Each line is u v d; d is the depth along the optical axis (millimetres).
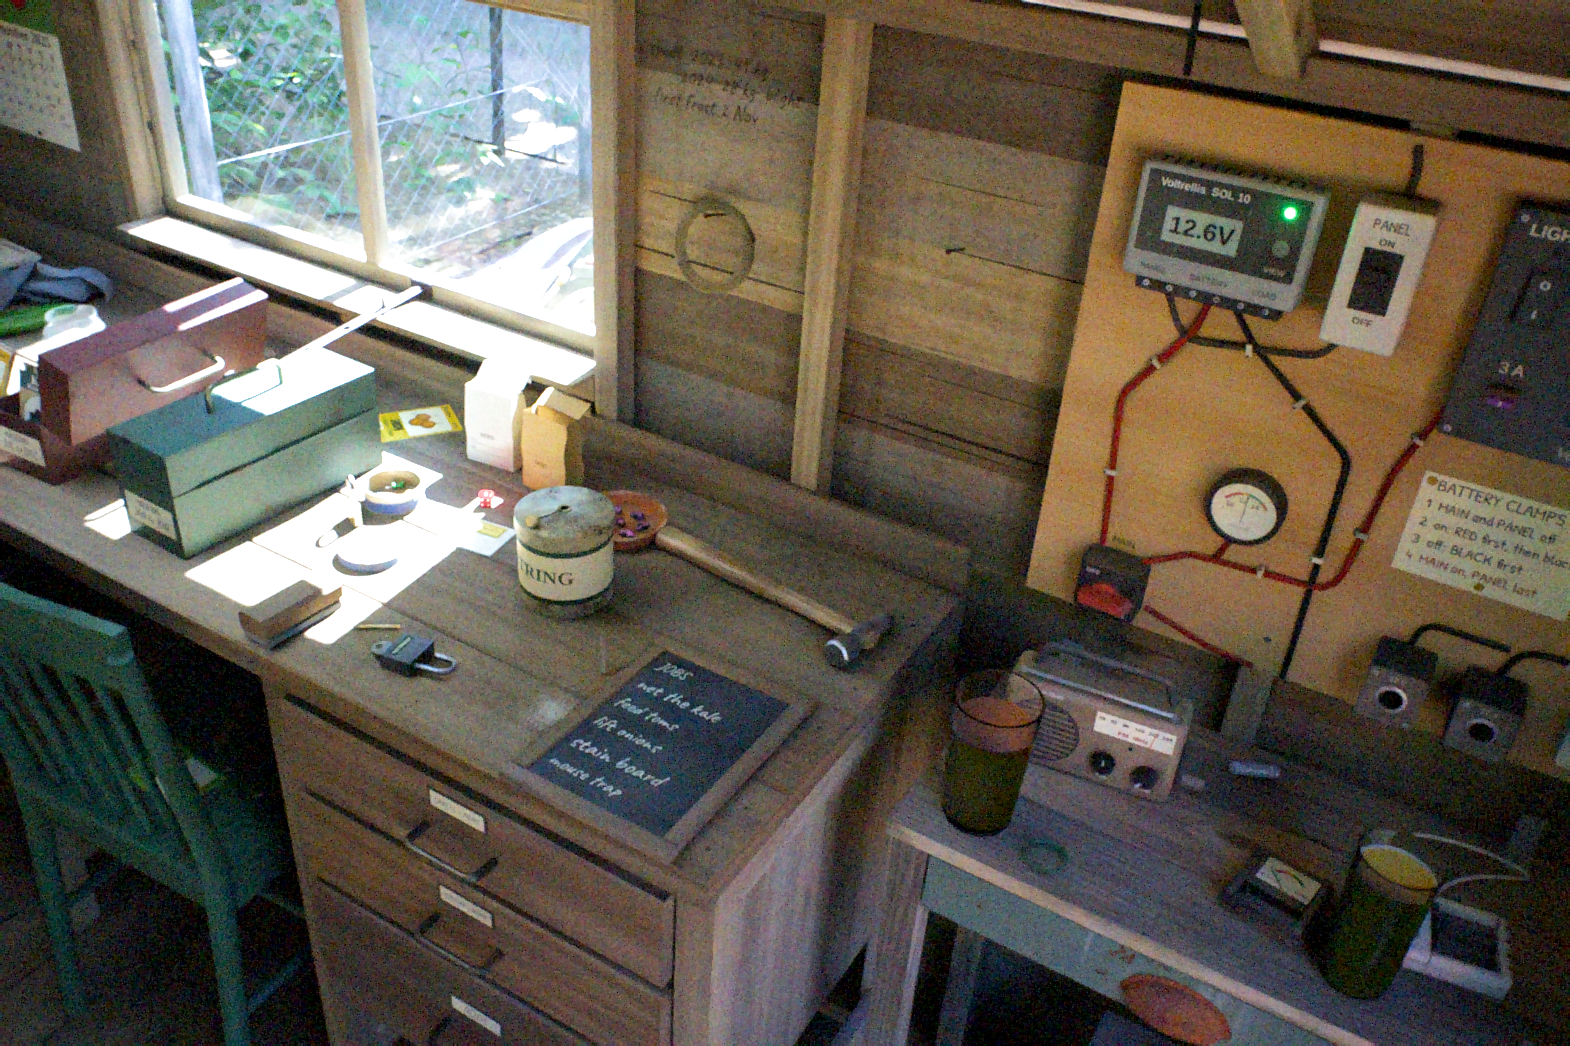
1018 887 1235
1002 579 1549
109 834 1663
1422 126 1085
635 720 1287
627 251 1609
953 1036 1819
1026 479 1473
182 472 1436
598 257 1608
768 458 1655
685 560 1547
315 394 1558
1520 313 1060
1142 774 1295
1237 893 1202
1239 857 1274
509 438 1673
